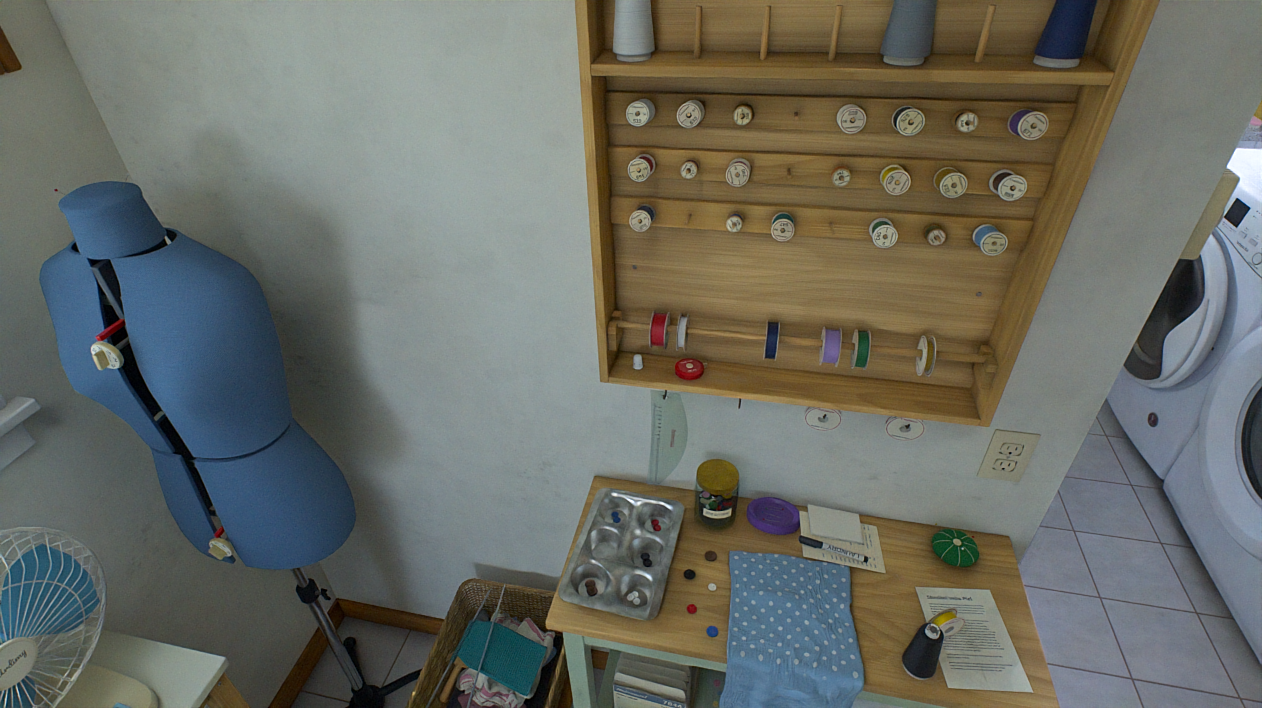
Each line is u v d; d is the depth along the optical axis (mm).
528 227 1108
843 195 950
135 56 1086
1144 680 1816
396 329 1313
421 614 1971
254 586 1673
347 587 1977
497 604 1721
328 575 1960
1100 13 761
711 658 1105
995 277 970
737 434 1272
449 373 1352
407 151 1075
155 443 1122
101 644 1158
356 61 1005
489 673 1452
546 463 1446
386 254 1209
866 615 1143
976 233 915
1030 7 772
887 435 1192
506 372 1314
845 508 1322
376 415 1481
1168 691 1789
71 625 922
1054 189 848
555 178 1044
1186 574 2066
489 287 1200
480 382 1347
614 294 1128
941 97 848
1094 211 893
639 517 1303
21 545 1114
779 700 1120
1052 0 764
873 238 914
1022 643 1092
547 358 1268
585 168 1023
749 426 1253
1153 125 820
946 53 819
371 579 1916
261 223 1232
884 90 858
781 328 1103
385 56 990
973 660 1072
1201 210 863
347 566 1904
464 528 1661
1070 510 2279
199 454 1111
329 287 1288
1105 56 751
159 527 1379
